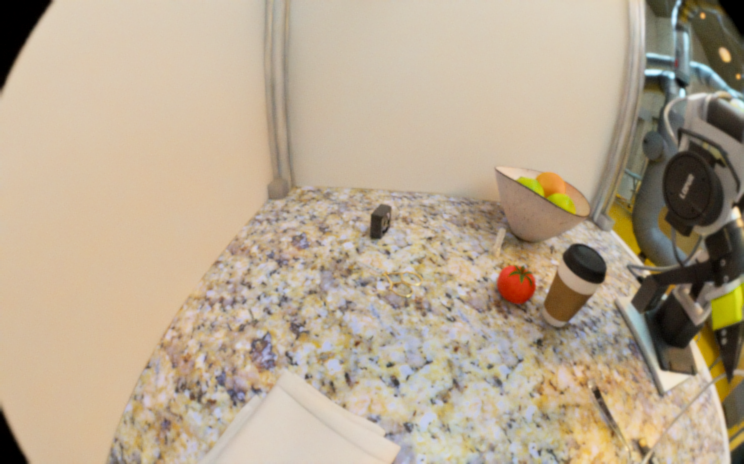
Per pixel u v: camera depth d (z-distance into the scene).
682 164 0.095
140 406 0.162
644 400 0.181
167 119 0.219
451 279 0.374
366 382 0.242
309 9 0.368
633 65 0.311
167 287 0.261
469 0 0.341
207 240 0.350
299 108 0.507
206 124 0.300
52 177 0.075
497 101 0.471
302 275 0.364
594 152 0.499
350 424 0.127
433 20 0.380
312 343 0.275
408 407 0.221
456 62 0.432
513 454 0.174
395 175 0.595
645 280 0.185
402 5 0.364
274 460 0.117
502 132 0.511
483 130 0.514
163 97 0.199
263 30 0.360
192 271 0.316
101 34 0.064
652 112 4.194
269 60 0.406
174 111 0.226
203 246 0.341
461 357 0.269
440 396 0.231
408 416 0.213
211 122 0.310
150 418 0.156
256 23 0.328
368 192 0.602
